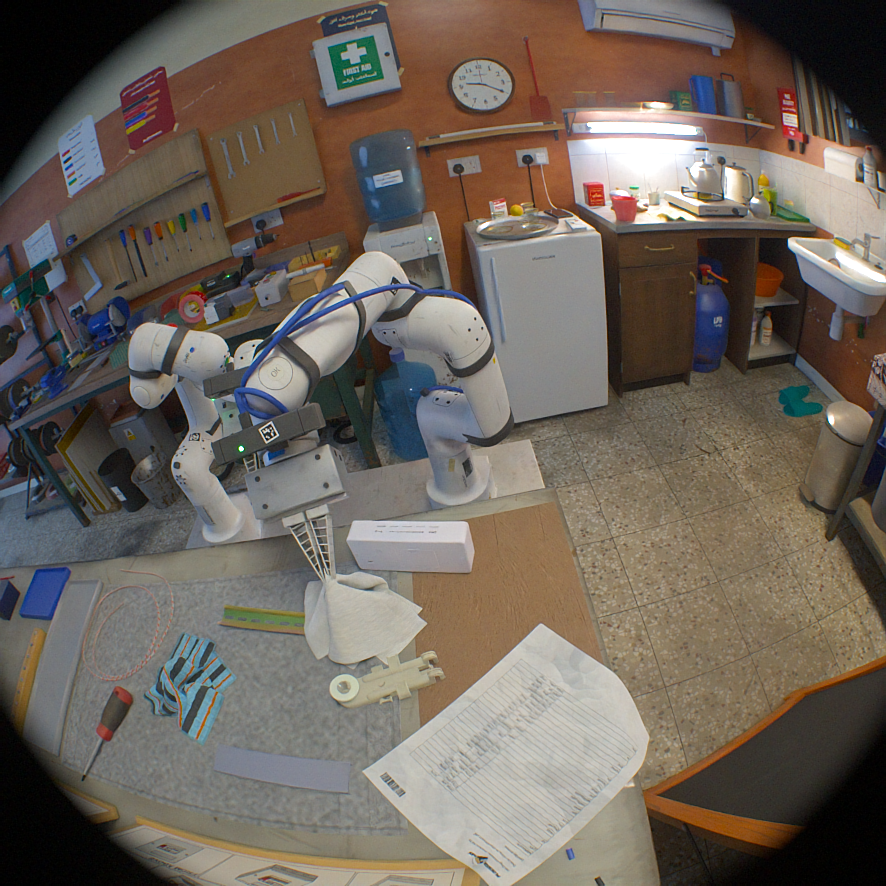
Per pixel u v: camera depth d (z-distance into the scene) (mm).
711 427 1937
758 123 1529
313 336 504
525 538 659
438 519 722
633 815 337
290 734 474
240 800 398
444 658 537
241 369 641
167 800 385
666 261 1777
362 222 2047
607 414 2145
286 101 1613
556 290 1773
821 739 503
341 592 521
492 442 773
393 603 579
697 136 1790
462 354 646
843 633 1036
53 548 2121
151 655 574
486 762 423
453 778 413
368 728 474
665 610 1343
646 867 281
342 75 1485
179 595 671
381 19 1398
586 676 481
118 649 589
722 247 2032
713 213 1661
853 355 1622
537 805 371
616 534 1622
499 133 1764
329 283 1701
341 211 2000
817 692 806
